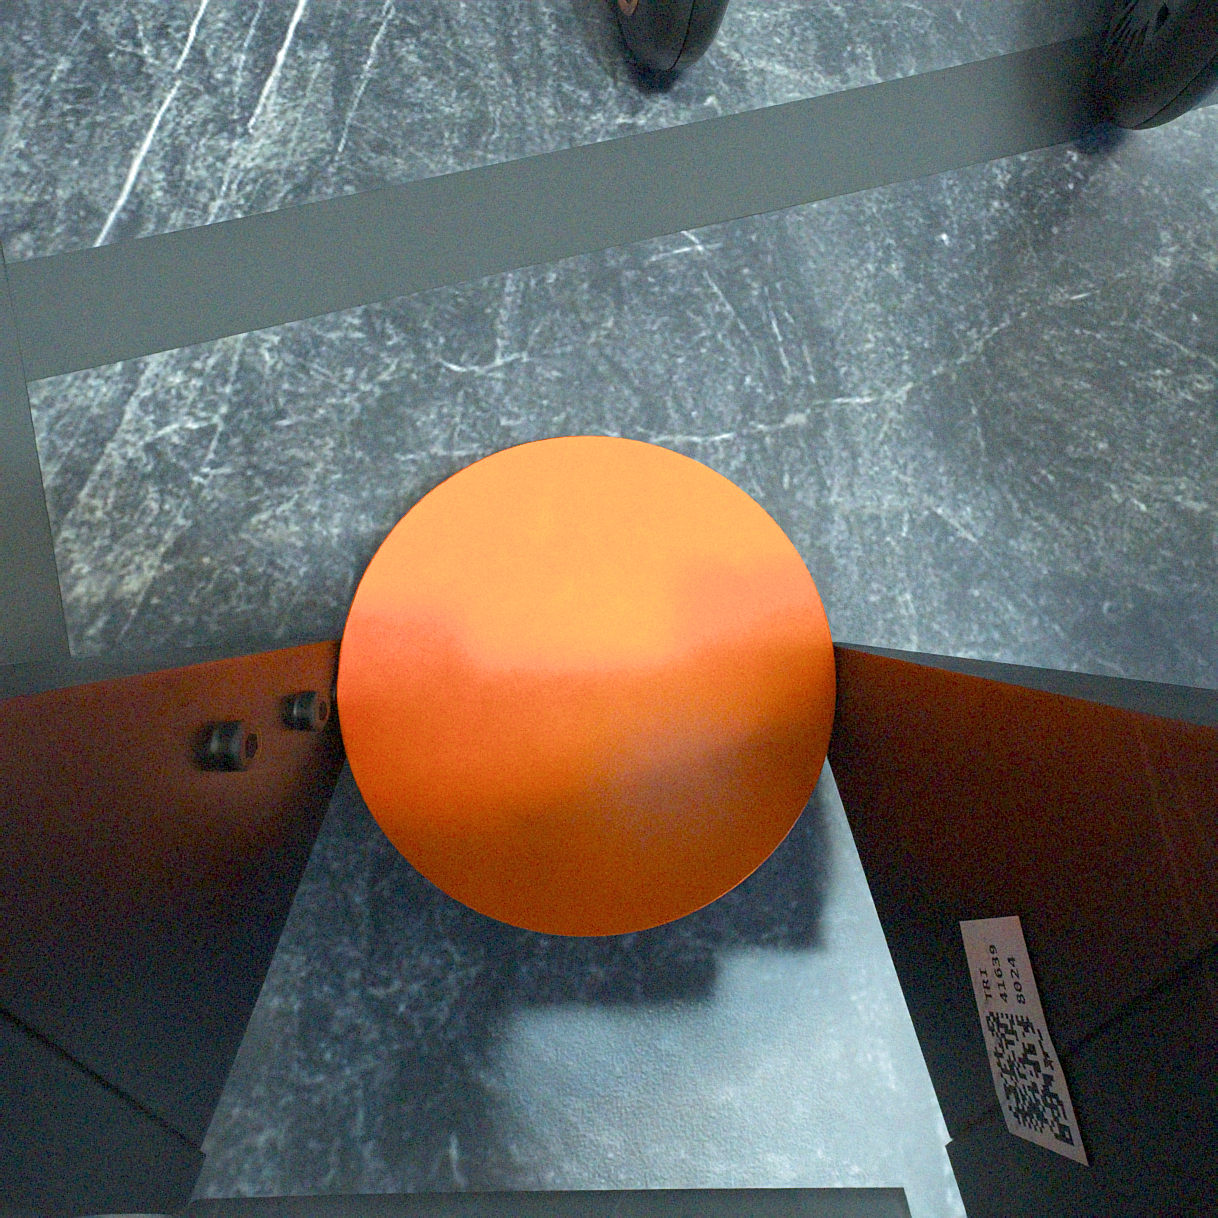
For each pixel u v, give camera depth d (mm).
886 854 96
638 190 164
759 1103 126
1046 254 168
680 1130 124
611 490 121
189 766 71
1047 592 150
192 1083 73
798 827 136
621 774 111
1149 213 172
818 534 149
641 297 158
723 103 171
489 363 152
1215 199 174
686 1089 125
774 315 160
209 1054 76
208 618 137
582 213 162
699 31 145
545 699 113
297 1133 120
